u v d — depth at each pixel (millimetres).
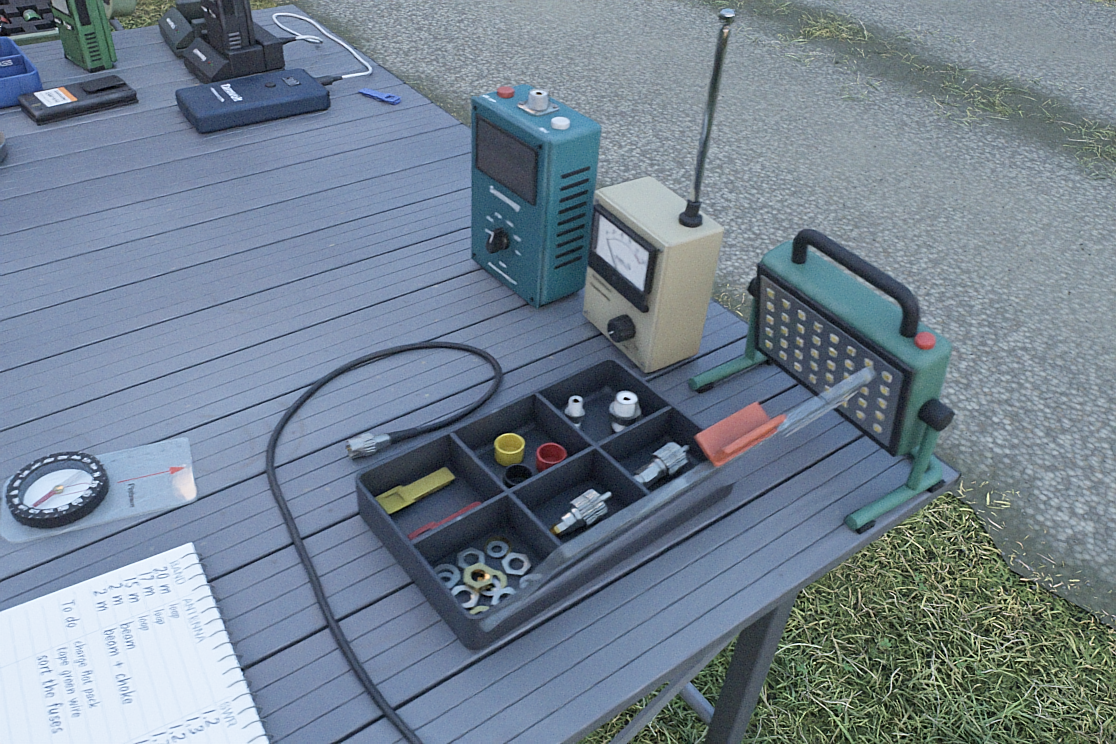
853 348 559
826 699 1282
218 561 529
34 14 1290
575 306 749
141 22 3163
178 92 974
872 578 1454
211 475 581
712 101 573
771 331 630
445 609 494
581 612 516
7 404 621
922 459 572
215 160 908
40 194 838
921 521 1553
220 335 692
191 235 799
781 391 681
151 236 798
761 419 415
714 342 721
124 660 467
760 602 529
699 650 503
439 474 581
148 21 3150
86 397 631
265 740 439
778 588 537
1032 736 1257
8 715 441
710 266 644
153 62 1091
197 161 905
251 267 766
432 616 509
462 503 570
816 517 583
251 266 767
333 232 816
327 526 556
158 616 489
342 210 847
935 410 544
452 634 500
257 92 983
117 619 486
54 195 838
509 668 486
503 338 710
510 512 547
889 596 1428
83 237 787
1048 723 1270
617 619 514
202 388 645
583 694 477
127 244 782
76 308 708
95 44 1044
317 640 493
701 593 531
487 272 780
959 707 1270
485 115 687
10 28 1244
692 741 1220
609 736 1221
